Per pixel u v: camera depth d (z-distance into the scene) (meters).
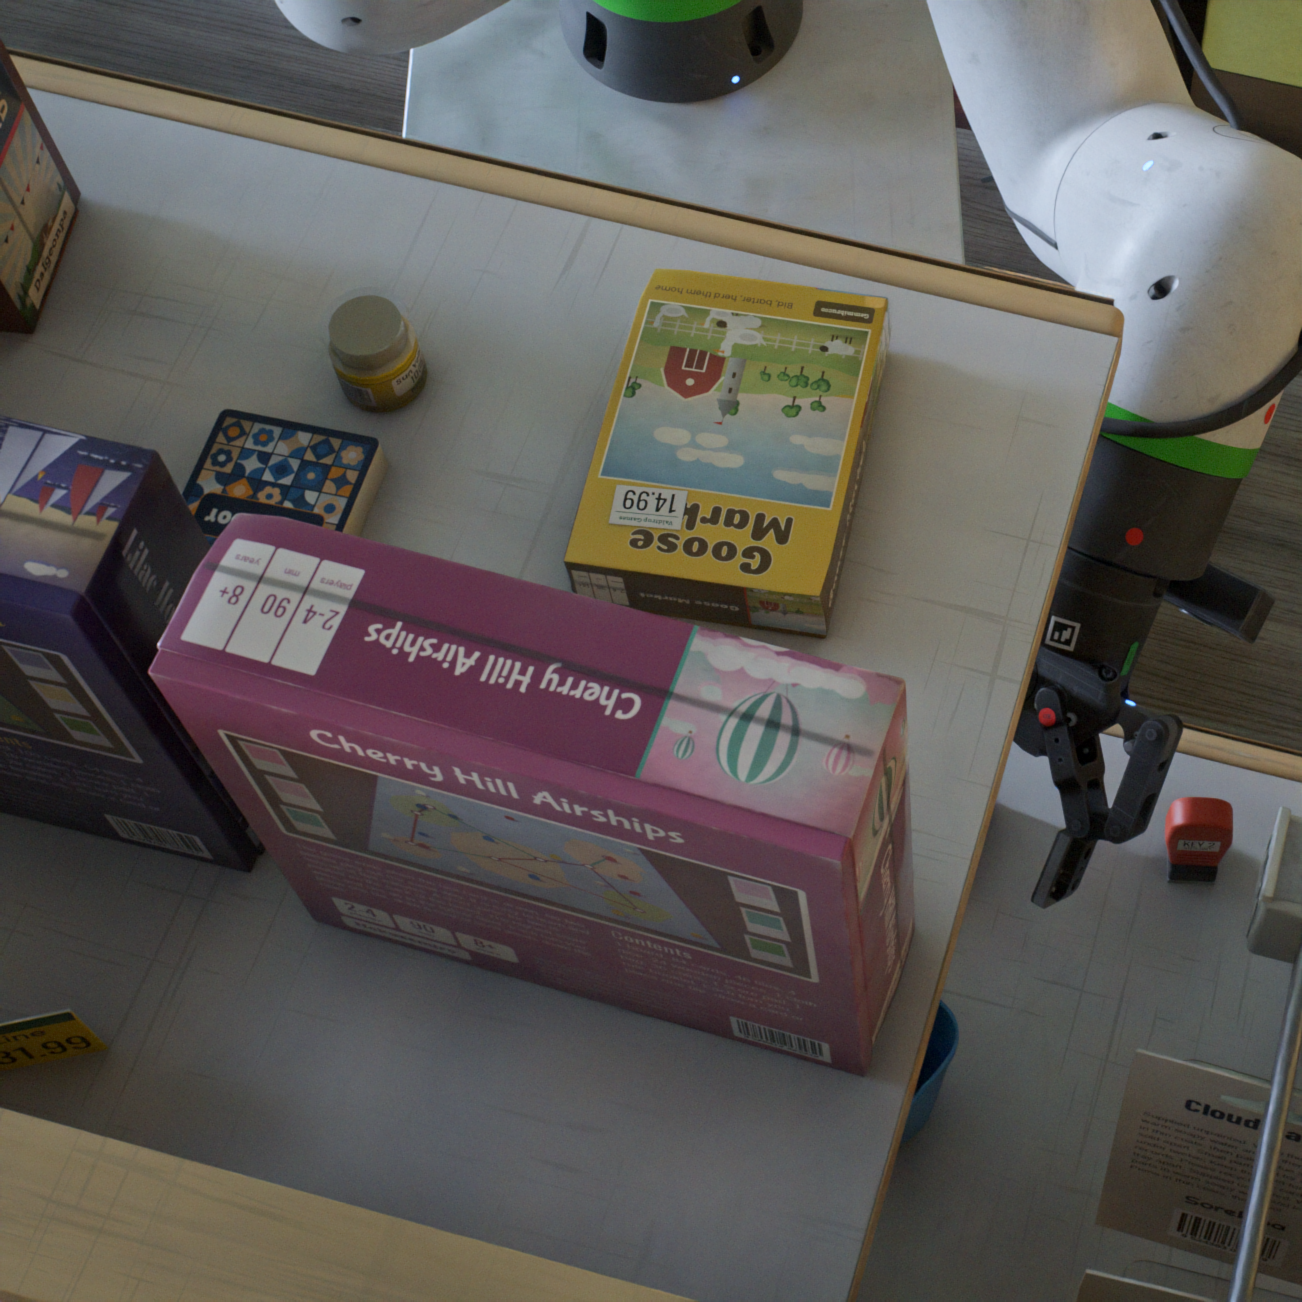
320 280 0.945
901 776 0.678
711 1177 0.762
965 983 1.186
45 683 0.695
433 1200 0.755
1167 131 1.054
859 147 1.472
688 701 0.636
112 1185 0.577
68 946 0.795
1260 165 1.007
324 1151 0.762
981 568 0.886
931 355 0.937
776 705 0.637
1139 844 1.229
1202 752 1.258
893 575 0.883
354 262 0.951
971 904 1.208
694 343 0.893
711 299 0.905
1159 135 1.055
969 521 0.896
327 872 0.748
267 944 0.798
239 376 0.919
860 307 0.905
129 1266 0.567
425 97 1.480
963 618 0.874
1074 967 1.192
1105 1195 0.755
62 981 0.788
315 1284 0.567
